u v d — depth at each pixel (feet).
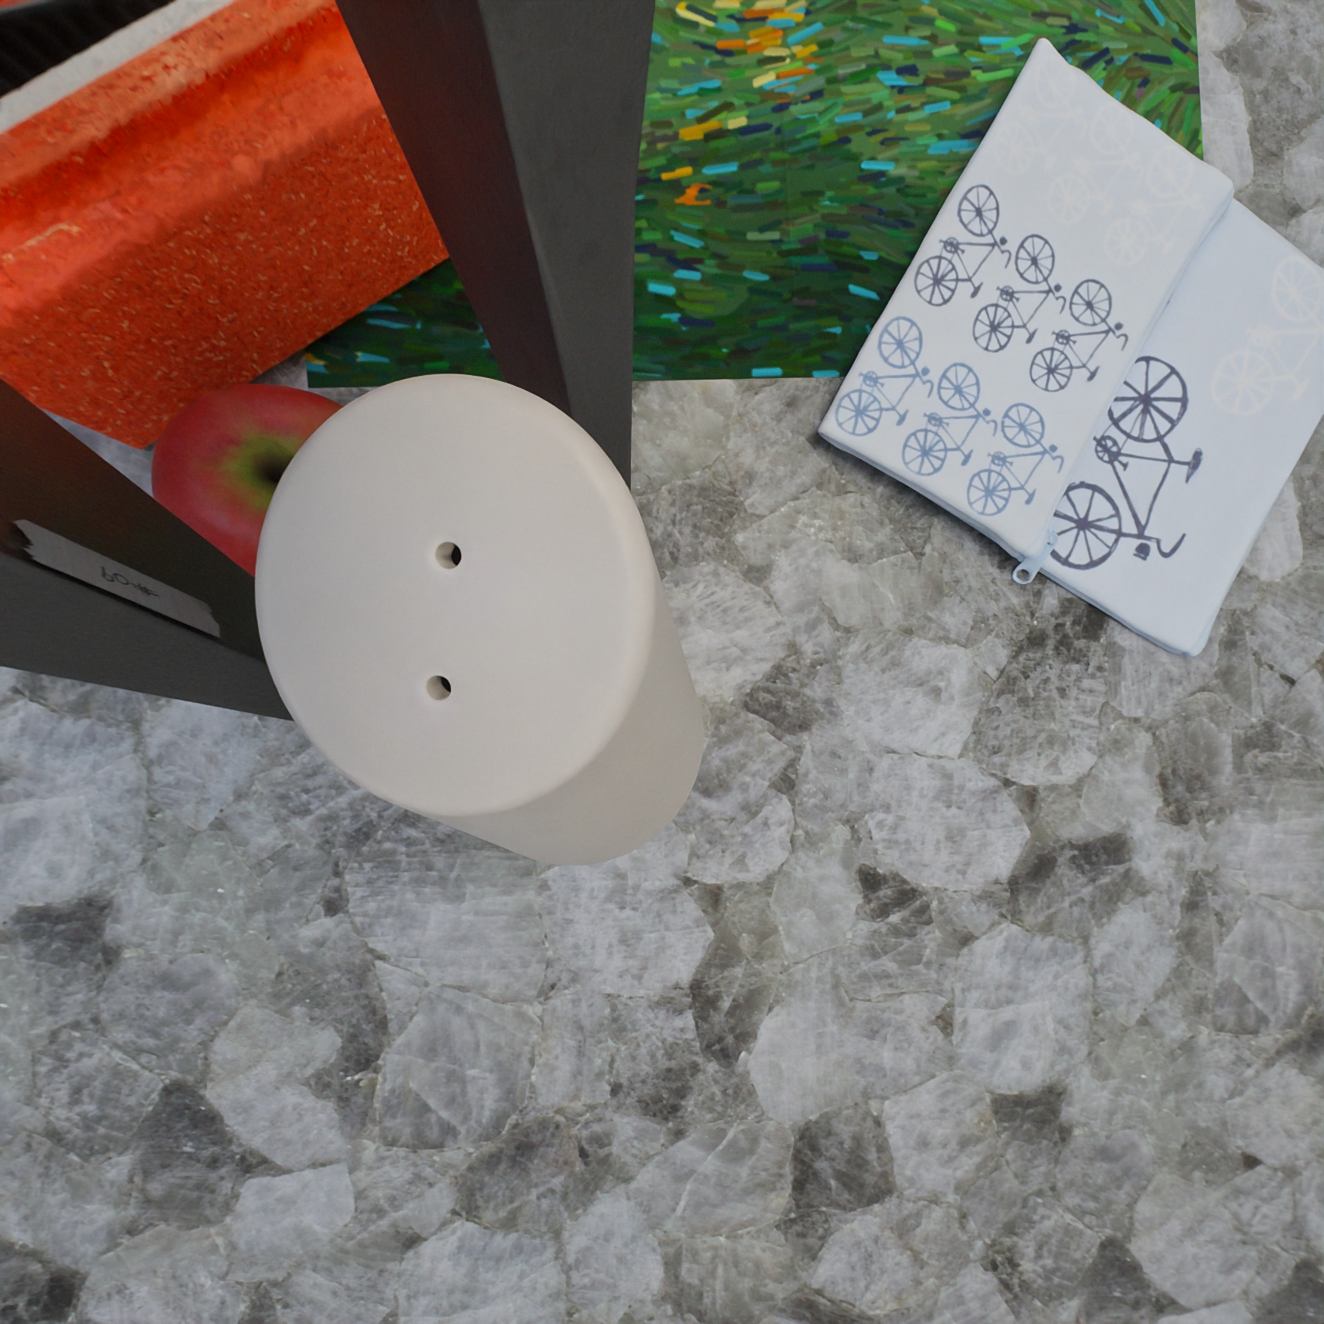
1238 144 0.872
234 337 0.651
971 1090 0.842
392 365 0.747
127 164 0.529
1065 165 0.786
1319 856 0.899
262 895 0.738
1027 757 0.846
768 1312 0.814
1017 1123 0.851
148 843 0.724
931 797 0.831
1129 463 0.835
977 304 0.776
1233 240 0.830
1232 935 0.884
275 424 0.550
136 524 0.188
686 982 0.797
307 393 0.583
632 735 0.182
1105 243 0.799
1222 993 0.884
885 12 0.811
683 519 0.790
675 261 0.784
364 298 0.715
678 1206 0.799
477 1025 0.768
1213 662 0.876
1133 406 0.840
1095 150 0.789
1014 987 0.848
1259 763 0.886
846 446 0.762
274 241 0.583
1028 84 0.766
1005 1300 0.851
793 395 0.804
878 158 0.812
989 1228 0.848
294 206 0.566
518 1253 0.777
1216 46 0.866
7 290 0.496
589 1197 0.786
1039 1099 0.854
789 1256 0.816
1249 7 0.871
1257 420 0.836
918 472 0.761
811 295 0.804
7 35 0.585
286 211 0.564
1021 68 0.833
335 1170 0.751
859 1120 0.825
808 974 0.815
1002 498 0.769
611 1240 0.790
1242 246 0.830
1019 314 0.789
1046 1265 0.858
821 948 0.816
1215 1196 0.886
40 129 0.497
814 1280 0.820
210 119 0.537
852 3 0.806
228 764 0.732
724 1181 0.805
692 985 0.798
